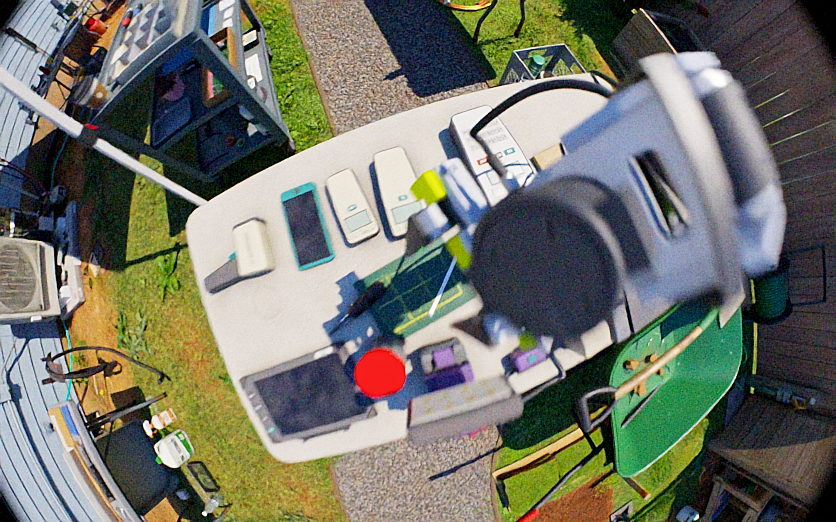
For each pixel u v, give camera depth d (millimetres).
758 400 1019
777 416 685
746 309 1184
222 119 1083
